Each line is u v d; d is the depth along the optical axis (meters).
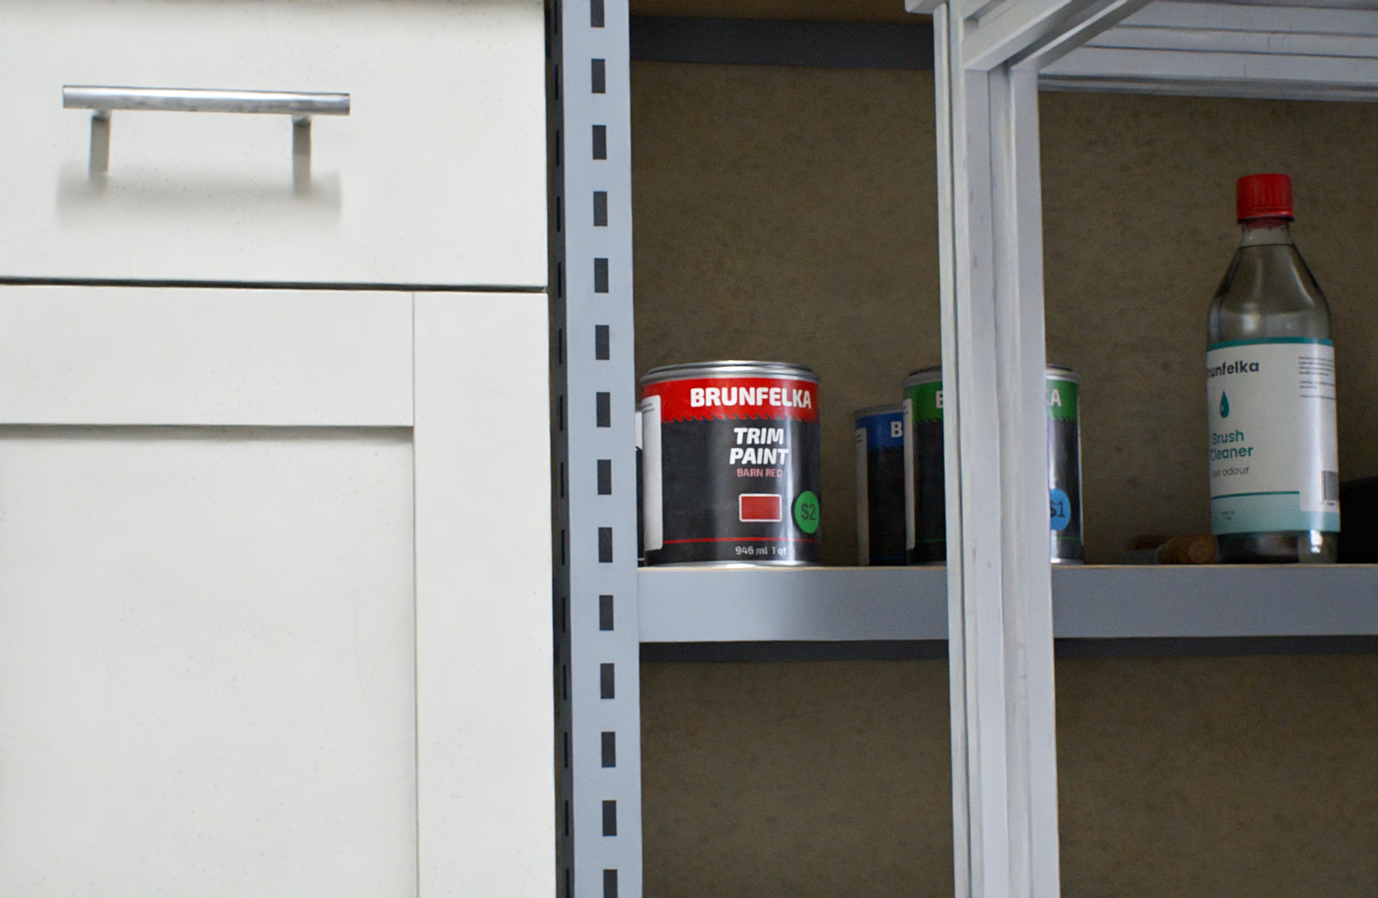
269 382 1.573
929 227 2.268
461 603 1.583
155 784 1.550
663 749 2.190
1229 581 1.807
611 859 1.711
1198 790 2.273
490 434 1.595
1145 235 2.304
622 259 1.744
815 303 2.244
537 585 1.593
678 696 2.195
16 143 1.556
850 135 2.262
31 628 1.544
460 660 1.581
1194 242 2.312
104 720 1.547
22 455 1.551
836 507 2.233
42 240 1.555
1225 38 1.403
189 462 1.568
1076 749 2.255
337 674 1.575
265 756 1.563
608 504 1.729
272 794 1.562
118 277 1.562
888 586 1.763
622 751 1.718
